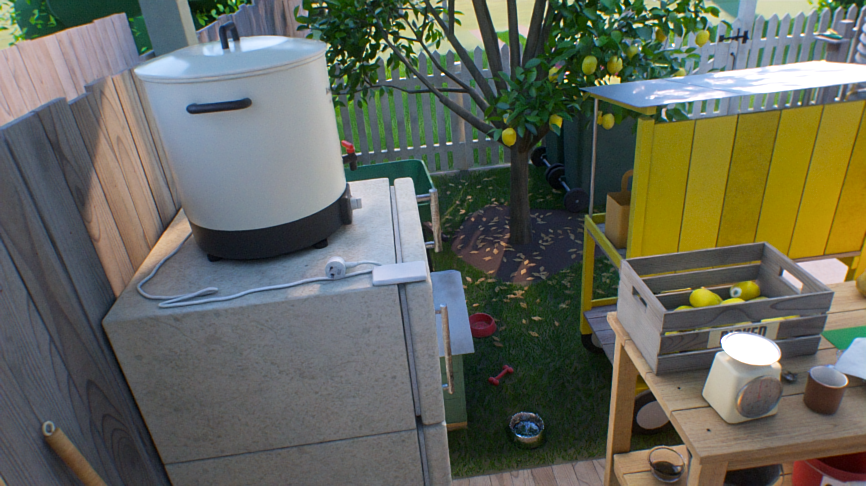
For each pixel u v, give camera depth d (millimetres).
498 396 2806
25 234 876
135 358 1070
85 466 892
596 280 3596
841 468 1983
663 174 1982
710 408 1529
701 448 1418
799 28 5159
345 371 1136
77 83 3855
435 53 4929
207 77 972
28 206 891
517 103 2923
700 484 1486
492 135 3799
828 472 1802
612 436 2124
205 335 1063
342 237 1243
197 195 1101
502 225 4421
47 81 3522
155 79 998
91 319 1021
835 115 1946
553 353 3042
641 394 2406
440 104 5138
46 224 928
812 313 1649
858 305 1863
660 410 2439
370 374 1146
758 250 1840
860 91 4464
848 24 4593
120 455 1067
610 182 4469
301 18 3733
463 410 2563
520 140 3691
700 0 3119
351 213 1266
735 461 1475
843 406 1500
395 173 4143
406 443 1244
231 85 988
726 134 1937
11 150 869
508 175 5315
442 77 5049
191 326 1050
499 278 3753
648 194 2012
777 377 1435
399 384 1166
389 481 1294
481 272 3804
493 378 2877
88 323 1020
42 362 878
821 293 1572
